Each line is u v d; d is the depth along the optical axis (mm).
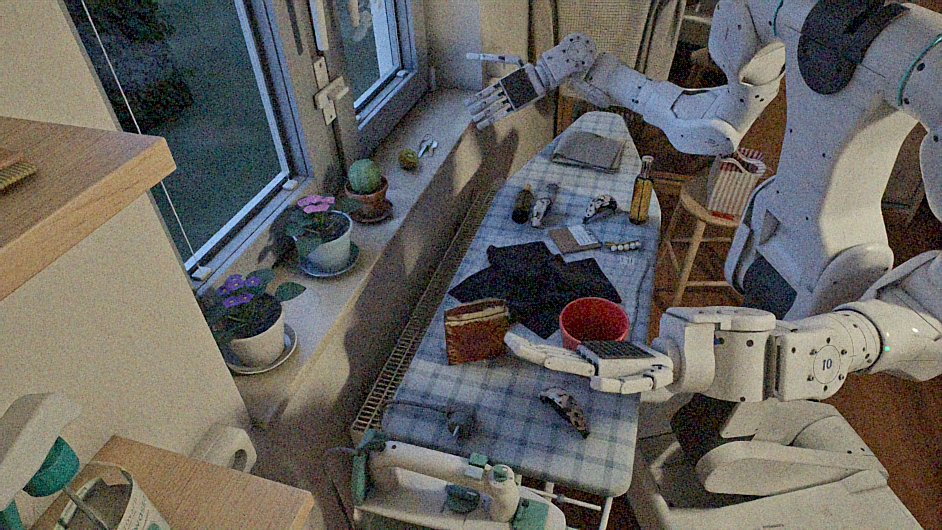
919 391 1960
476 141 1633
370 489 757
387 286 1190
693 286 2395
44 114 464
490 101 1322
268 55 972
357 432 1042
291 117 1039
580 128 1614
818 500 1297
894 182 2571
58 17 462
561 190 1380
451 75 1603
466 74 1588
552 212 1313
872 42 684
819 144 805
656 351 649
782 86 2464
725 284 2155
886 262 858
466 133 1449
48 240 251
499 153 1909
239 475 541
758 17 872
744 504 1296
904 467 1754
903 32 656
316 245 941
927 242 2553
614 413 899
